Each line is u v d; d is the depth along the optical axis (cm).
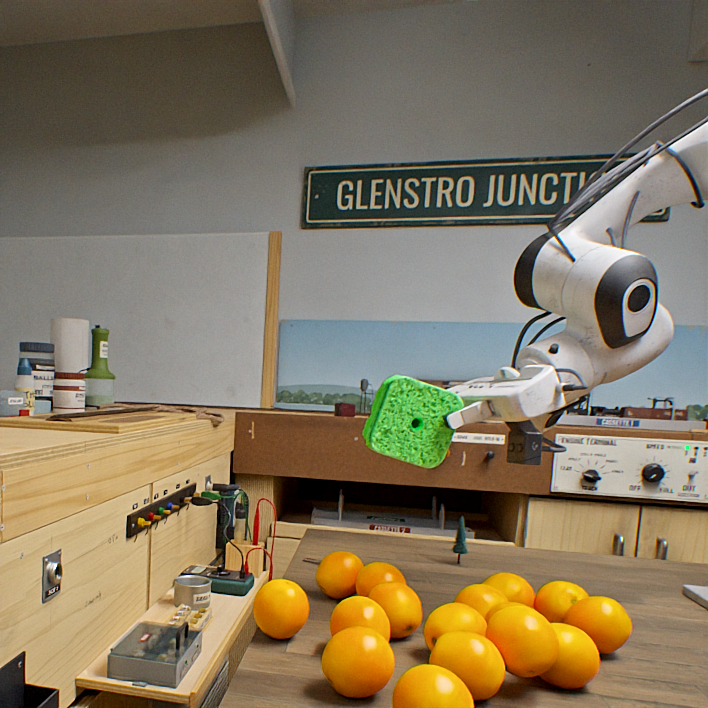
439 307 212.9
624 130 195.4
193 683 84.9
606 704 65.6
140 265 234.3
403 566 114.4
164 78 228.0
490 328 208.8
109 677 85.2
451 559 120.6
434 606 93.6
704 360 195.1
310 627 83.5
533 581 108.3
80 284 240.7
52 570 75.6
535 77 199.9
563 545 154.5
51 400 155.5
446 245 210.6
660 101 192.5
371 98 212.0
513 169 202.0
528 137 201.9
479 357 210.4
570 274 83.3
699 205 84.4
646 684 70.6
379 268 216.4
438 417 85.1
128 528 99.3
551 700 66.0
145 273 234.1
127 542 100.4
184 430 126.1
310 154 218.3
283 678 68.6
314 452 165.4
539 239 89.8
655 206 87.9
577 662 66.3
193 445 133.0
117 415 117.6
